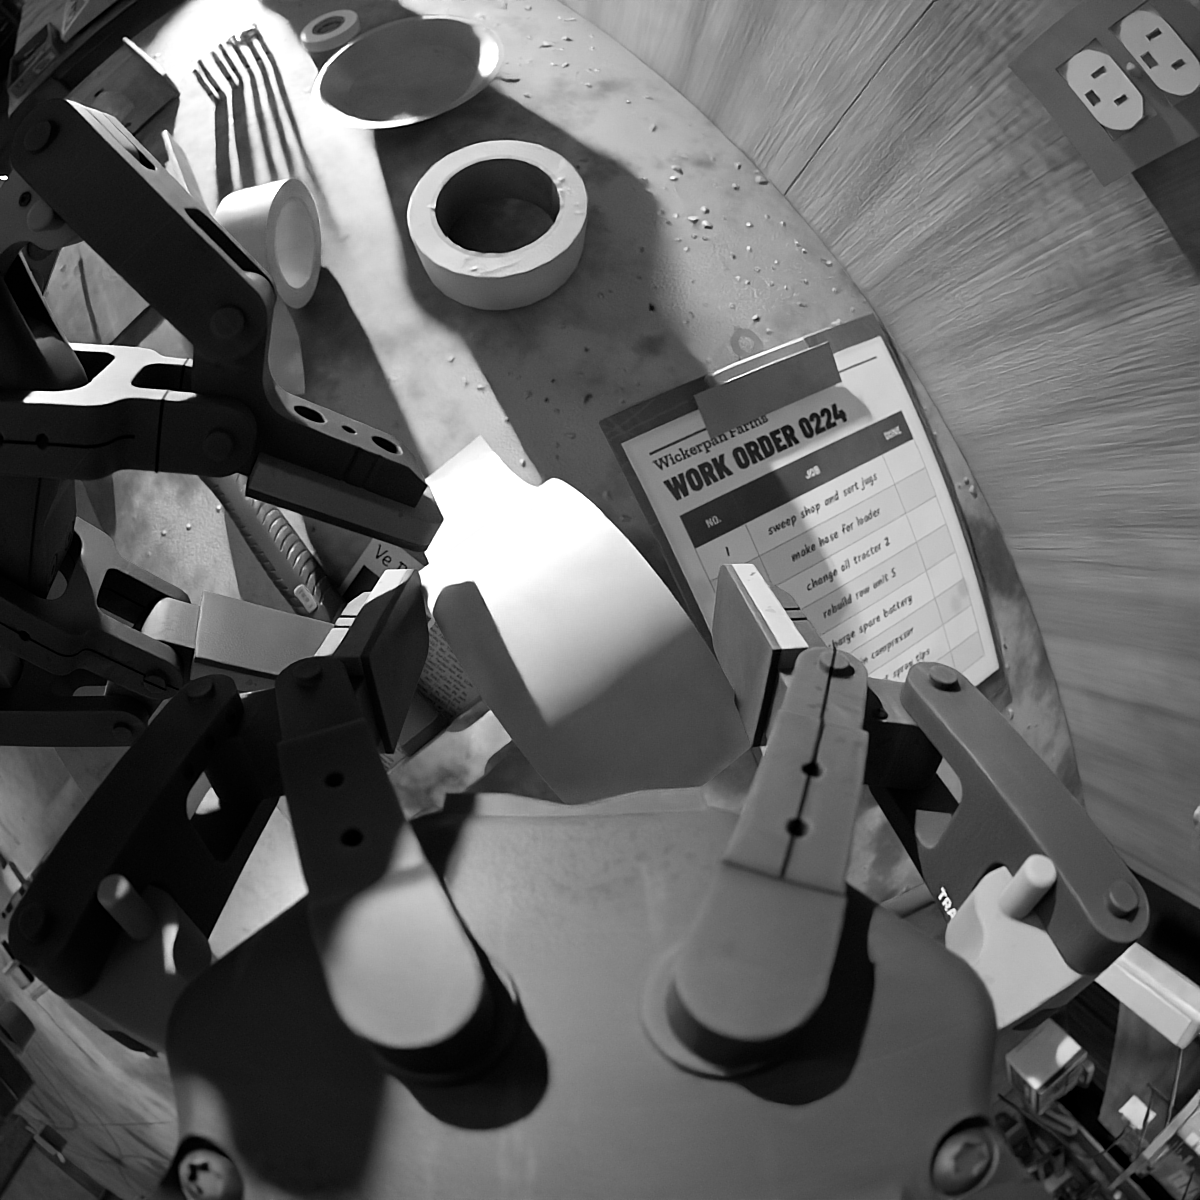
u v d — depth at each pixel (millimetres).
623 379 344
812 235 346
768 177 341
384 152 317
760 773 58
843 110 233
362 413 333
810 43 204
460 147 322
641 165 333
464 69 301
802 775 57
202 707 73
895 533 361
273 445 82
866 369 351
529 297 324
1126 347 177
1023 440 298
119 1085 1263
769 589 110
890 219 276
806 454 352
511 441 342
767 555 355
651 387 346
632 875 53
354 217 320
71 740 86
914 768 81
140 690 89
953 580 368
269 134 305
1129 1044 386
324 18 279
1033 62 90
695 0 229
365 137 314
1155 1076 284
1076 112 93
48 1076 1226
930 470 361
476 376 337
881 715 79
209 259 56
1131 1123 289
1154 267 130
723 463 349
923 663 84
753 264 344
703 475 348
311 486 86
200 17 271
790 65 231
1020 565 373
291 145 309
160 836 55
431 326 332
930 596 367
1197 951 338
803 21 191
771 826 51
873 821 383
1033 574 362
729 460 349
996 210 200
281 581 308
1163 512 206
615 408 345
